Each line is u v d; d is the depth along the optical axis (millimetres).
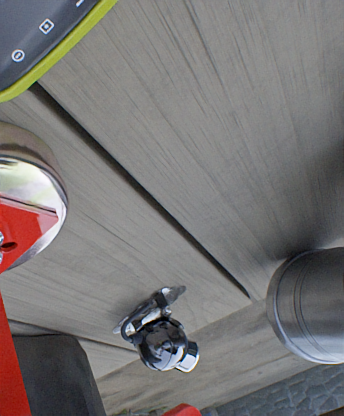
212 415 8222
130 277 307
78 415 307
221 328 3727
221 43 159
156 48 152
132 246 269
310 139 230
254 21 155
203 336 3770
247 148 219
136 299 345
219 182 237
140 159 200
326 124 223
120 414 5783
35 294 283
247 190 254
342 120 224
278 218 299
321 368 7967
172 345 339
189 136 197
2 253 174
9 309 290
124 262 284
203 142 204
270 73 180
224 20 151
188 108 182
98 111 168
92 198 215
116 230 247
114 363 483
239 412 8429
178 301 379
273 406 8193
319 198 293
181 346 342
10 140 154
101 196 216
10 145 153
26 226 177
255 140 215
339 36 174
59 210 180
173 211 248
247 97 187
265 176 247
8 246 190
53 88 153
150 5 138
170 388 5389
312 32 168
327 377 7887
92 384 336
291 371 7698
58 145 177
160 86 167
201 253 316
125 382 4330
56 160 178
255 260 352
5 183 156
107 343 432
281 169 246
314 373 8010
